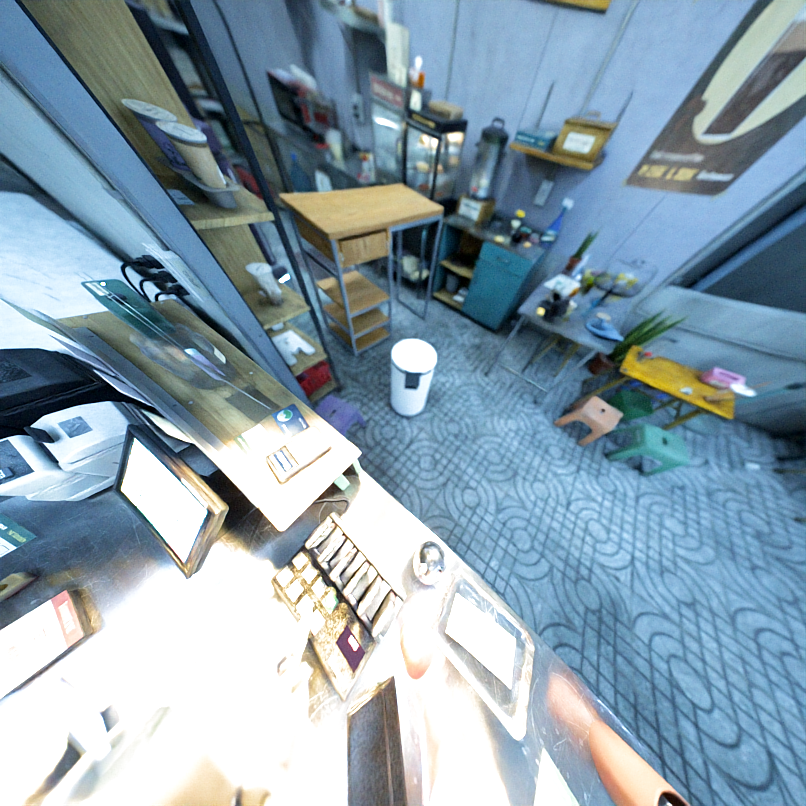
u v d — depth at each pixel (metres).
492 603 0.496
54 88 0.481
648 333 1.993
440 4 1.819
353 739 0.389
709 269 2.306
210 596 0.460
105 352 0.547
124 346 0.564
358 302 1.767
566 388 2.197
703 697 1.196
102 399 0.576
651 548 1.489
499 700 0.435
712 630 1.328
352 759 0.382
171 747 0.234
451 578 0.512
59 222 1.101
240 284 1.124
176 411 0.489
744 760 1.136
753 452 2.021
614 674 1.168
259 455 0.459
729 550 1.561
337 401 1.457
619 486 1.690
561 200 1.910
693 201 1.629
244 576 0.476
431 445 1.669
